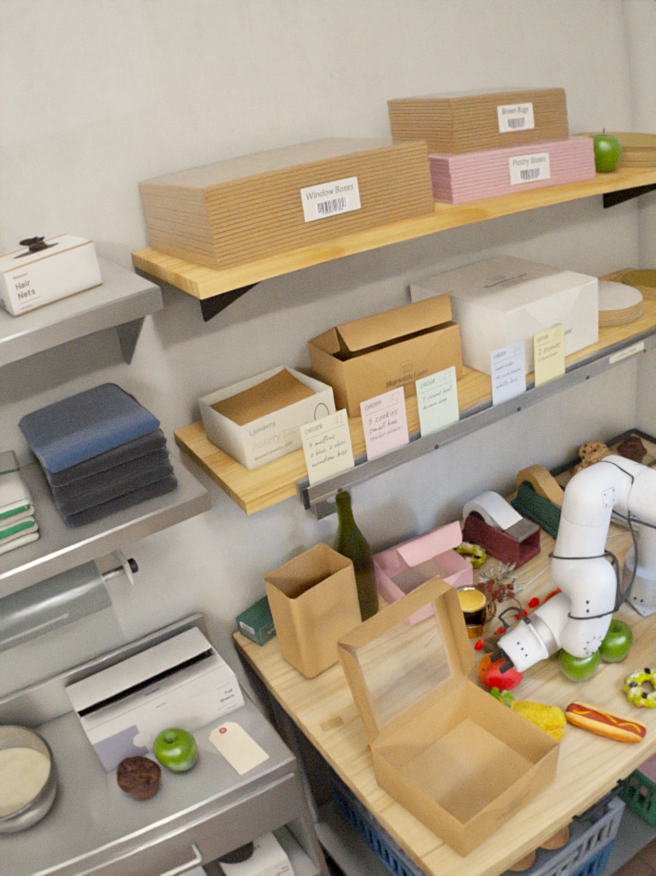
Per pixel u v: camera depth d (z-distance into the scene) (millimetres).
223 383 1309
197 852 1124
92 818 1105
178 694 1249
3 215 1005
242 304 1273
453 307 1322
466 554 1601
